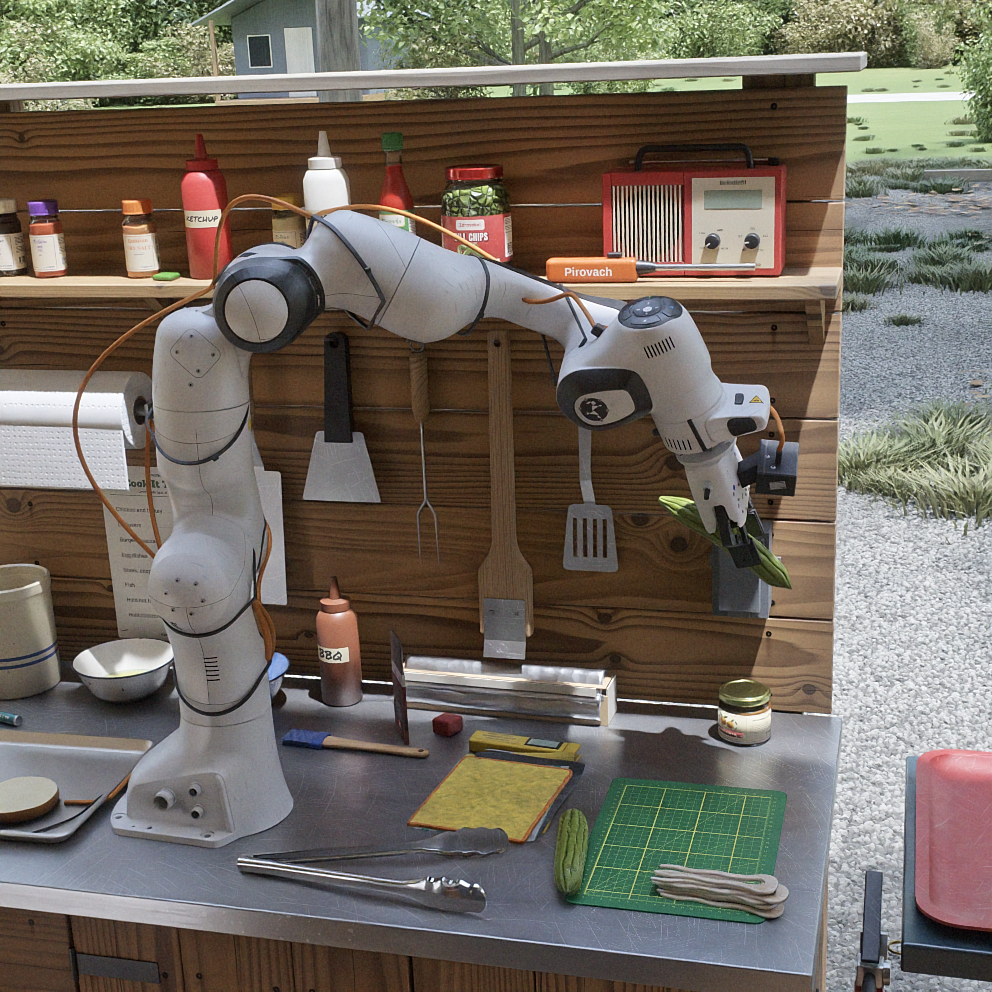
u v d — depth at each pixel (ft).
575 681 6.905
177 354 5.568
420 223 6.731
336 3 52.523
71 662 7.355
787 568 6.752
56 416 7.008
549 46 88.300
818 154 6.208
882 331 30.540
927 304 33.192
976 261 37.585
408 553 7.218
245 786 6.042
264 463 7.279
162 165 6.970
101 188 7.083
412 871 5.755
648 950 5.199
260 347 5.397
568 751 6.517
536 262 6.645
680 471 6.750
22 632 7.376
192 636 5.726
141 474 7.469
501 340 6.641
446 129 6.578
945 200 51.846
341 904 5.556
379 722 7.027
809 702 6.909
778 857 5.744
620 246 6.260
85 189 7.106
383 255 5.475
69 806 6.359
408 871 5.757
